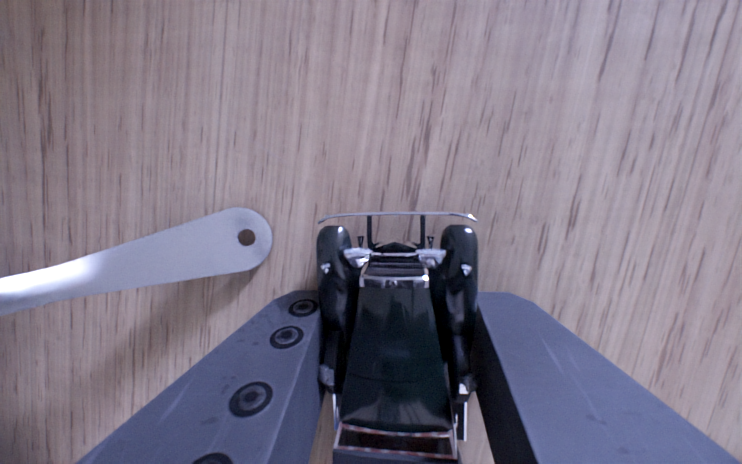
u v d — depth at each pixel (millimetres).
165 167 114
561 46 93
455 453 77
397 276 79
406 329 79
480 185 101
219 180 112
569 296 101
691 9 87
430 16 96
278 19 102
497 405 73
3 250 128
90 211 120
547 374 68
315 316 89
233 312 118
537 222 100
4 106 119
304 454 75
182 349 123
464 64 97
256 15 103
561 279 101
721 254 94
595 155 95
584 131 95
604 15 90
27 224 125
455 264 82
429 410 80
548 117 95
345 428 83
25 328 132
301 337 81
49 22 112
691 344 99
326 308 90
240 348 79
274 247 112
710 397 100
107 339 127
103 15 110
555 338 77
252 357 76
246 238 113
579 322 102
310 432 80
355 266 82
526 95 95
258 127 108
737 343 97
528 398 63
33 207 123
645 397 62
